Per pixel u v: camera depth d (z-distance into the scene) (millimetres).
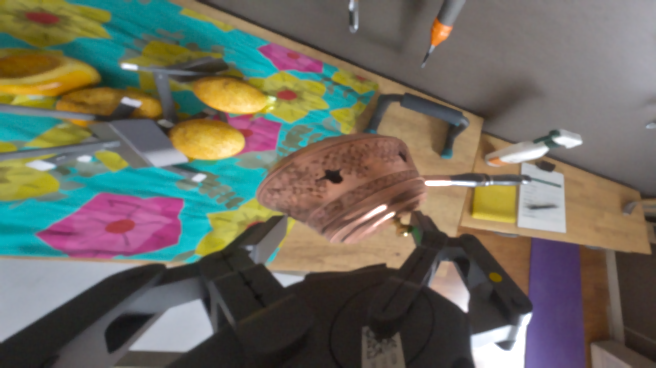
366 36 356
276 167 107
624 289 1710
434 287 1138
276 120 323
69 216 210
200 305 561
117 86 256
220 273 69
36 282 466
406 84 474
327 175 159
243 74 323
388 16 312
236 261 76
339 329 57
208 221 254
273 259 270
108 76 253
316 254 292
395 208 116
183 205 249
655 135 512
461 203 428
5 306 441
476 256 101
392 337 57
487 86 434
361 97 402
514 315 71
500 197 564
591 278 1731
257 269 69
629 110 435
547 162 692
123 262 217
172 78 268
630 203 891
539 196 649
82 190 219
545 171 703
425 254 91
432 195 404
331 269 294
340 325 58
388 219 116
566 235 653
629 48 299
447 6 237
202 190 260
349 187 107
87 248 209
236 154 287
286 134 323
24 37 235
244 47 336
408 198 123
